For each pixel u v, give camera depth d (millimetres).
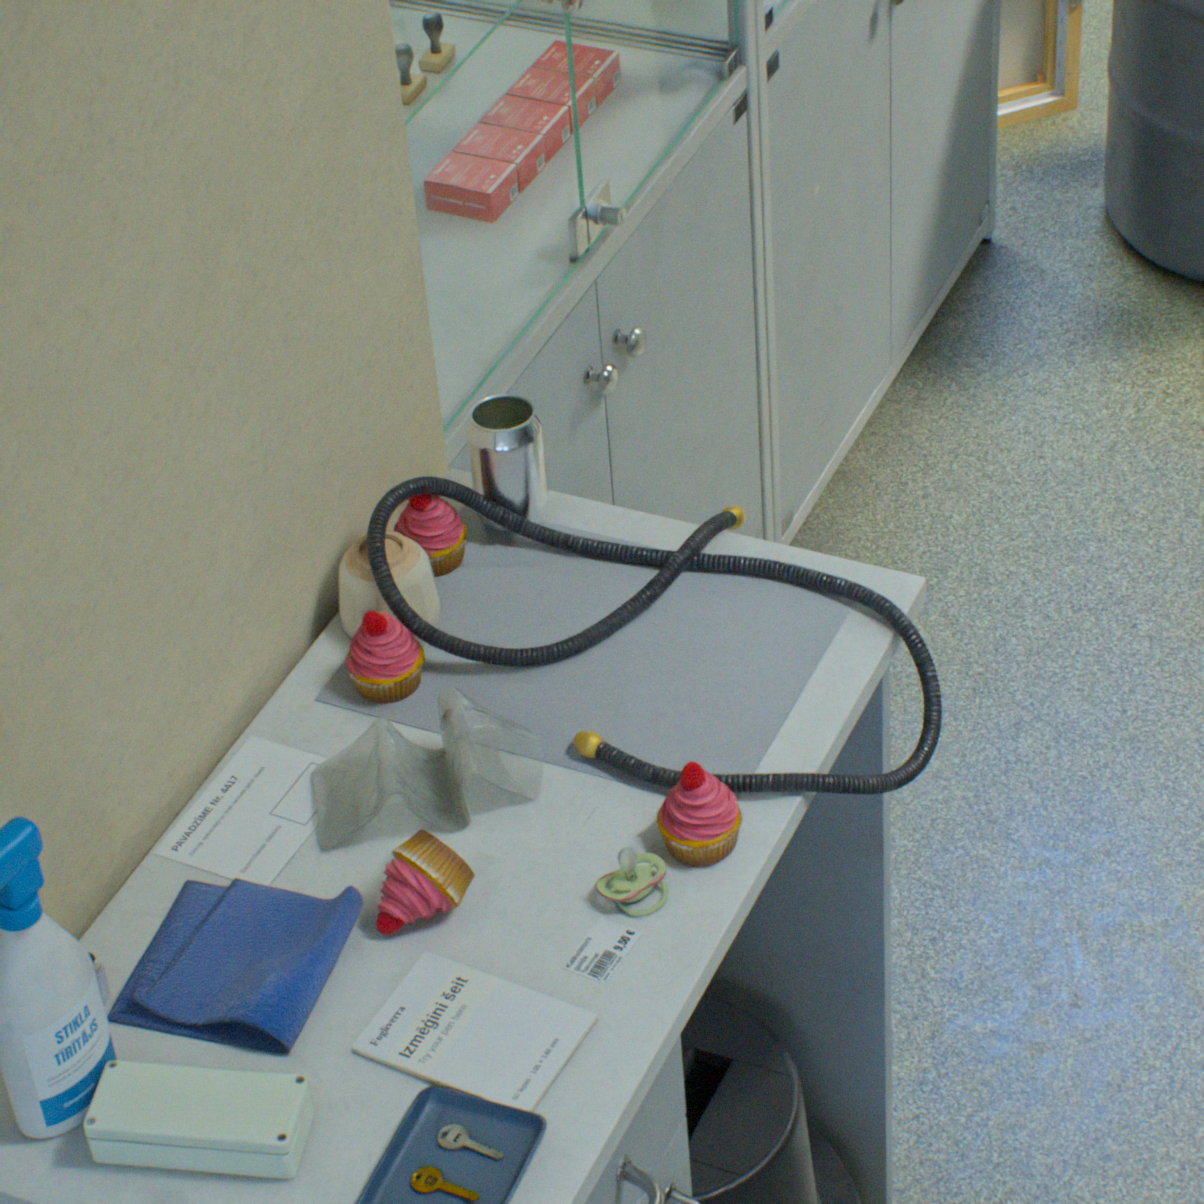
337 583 2553
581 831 2305
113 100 2061
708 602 2507
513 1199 2031
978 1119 3178
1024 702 3684
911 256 4125
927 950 3372
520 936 2223
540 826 2313
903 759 3619
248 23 2205
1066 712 3664
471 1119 2085
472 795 2345
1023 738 3633
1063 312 4329
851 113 3744
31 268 2014
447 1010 2161
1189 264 4316
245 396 2328
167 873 2300
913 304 4187
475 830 2314
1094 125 4723
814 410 3880
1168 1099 3182
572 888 2258
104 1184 2066
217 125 2197
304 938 2221
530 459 2548
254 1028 2166
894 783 2353
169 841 2326
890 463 4079
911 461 4079
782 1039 2963
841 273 3854
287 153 2303
